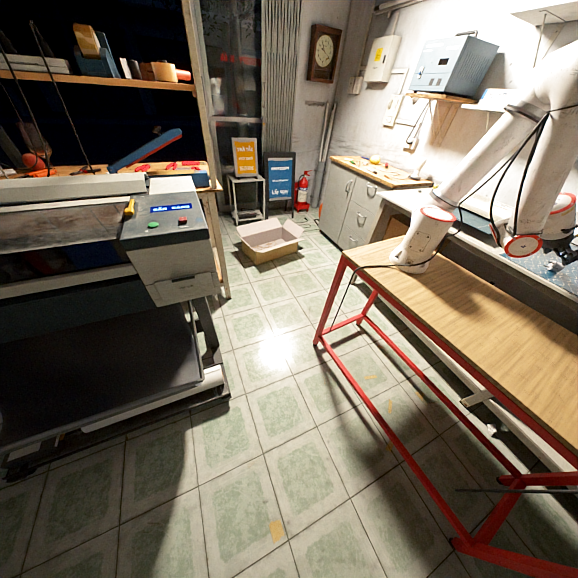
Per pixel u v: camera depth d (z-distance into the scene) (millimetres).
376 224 1438
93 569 684
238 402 1105
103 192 588
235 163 2085
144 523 769
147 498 818
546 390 480
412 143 1604
